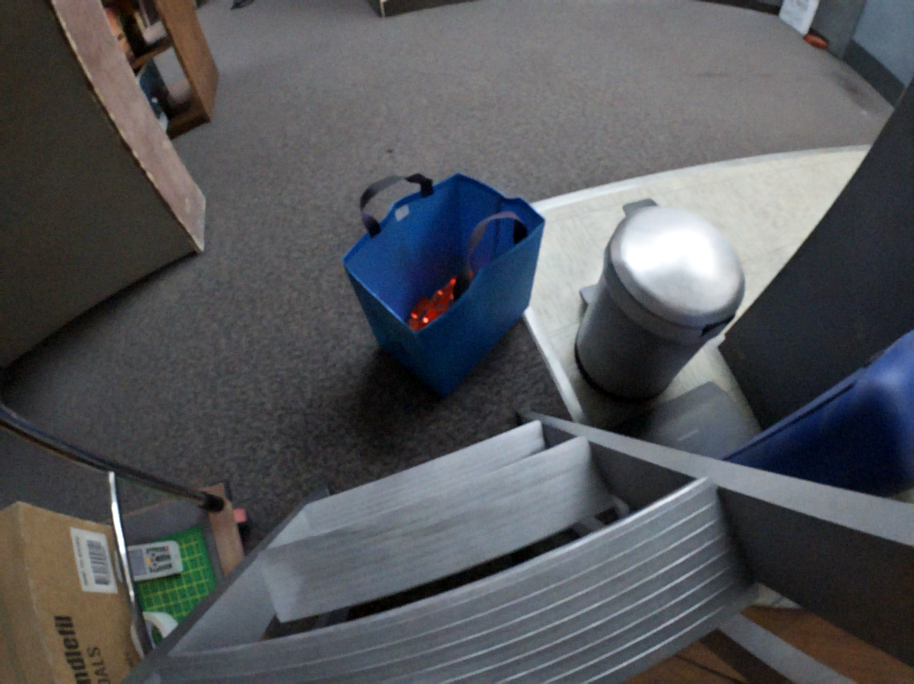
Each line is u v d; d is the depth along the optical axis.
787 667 0.148
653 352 0.737
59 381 0.994
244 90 1.577
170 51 2.015
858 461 0.324
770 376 0.843
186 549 0.671
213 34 2.019
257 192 1.262
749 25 2.026
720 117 1.435
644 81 1.519
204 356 1.021
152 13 2.314
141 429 0.936
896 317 0.476
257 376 0.996
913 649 0.073
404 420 0.951
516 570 0.205
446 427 0.943
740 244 1.151
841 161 1.390
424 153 1.301
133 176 0.830
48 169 0.639
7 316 0.858
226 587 0.322
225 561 0.673
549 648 0.187
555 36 1.682
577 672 0.181
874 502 0.118
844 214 0.520
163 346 1.036
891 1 1.203
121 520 0.413
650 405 0.955
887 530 0.099
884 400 0.284
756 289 1.085
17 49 0.333
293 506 0.871
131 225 0.946
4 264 0.726
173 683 0.167
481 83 1.481
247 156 1.350
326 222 1.190
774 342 0.801
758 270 1.113
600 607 0.195
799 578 0.153
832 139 1.462
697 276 0.636
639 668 0.181
